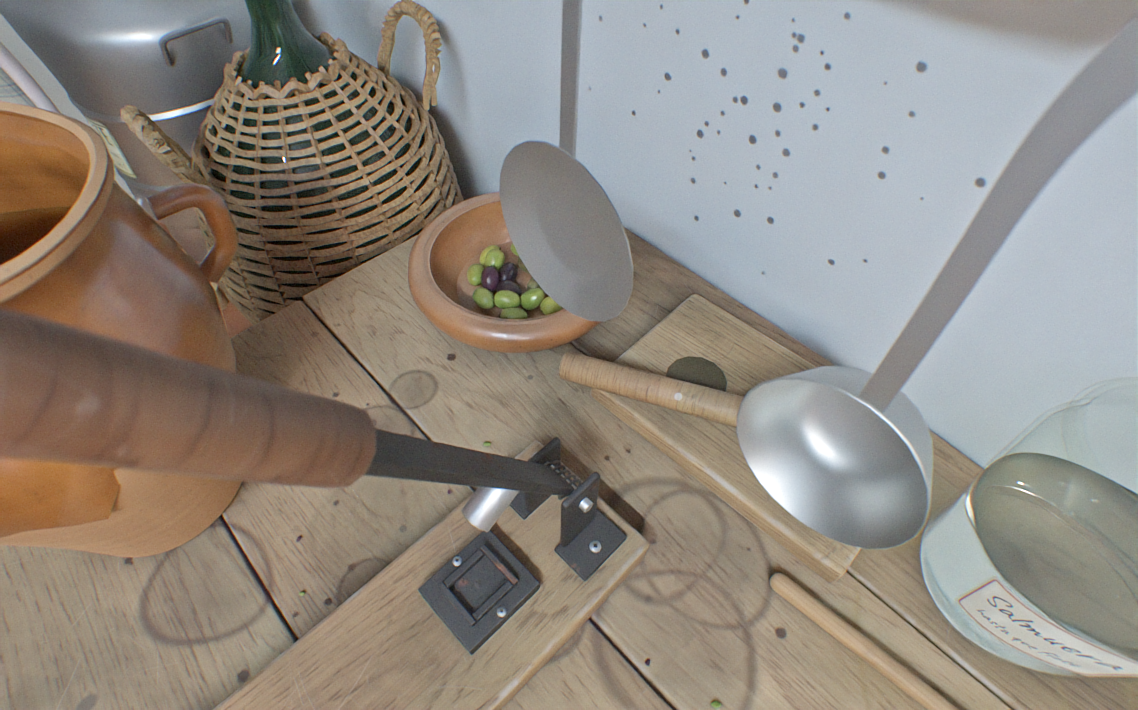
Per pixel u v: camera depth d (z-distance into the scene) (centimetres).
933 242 41.6
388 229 64.5
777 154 47.6
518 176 33.2
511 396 49.8
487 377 51.0
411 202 65.5
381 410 49.1
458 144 84.8
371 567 41.2
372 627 36.4
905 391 50.4
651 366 48.9
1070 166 33.0
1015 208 14.8
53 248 24.4
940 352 45.8
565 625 36.5
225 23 70.6
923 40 35.0
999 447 45.8
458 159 87.2
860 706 35.5
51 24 67.3
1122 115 30.9
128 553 39.2
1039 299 37.8
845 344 52.6
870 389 21.2
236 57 61.3
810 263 50.8
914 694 35.0
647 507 43.8
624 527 40.3
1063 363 38.8
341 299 56.7
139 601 39.4
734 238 55.7
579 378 46.5
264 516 43.5
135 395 11.9
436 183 68.6
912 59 36.1
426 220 68.1
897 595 39.7
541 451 36.5
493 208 58.5
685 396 43.8
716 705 35.6
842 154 43.4
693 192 56.4
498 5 62.7
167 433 12.7
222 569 41.0
